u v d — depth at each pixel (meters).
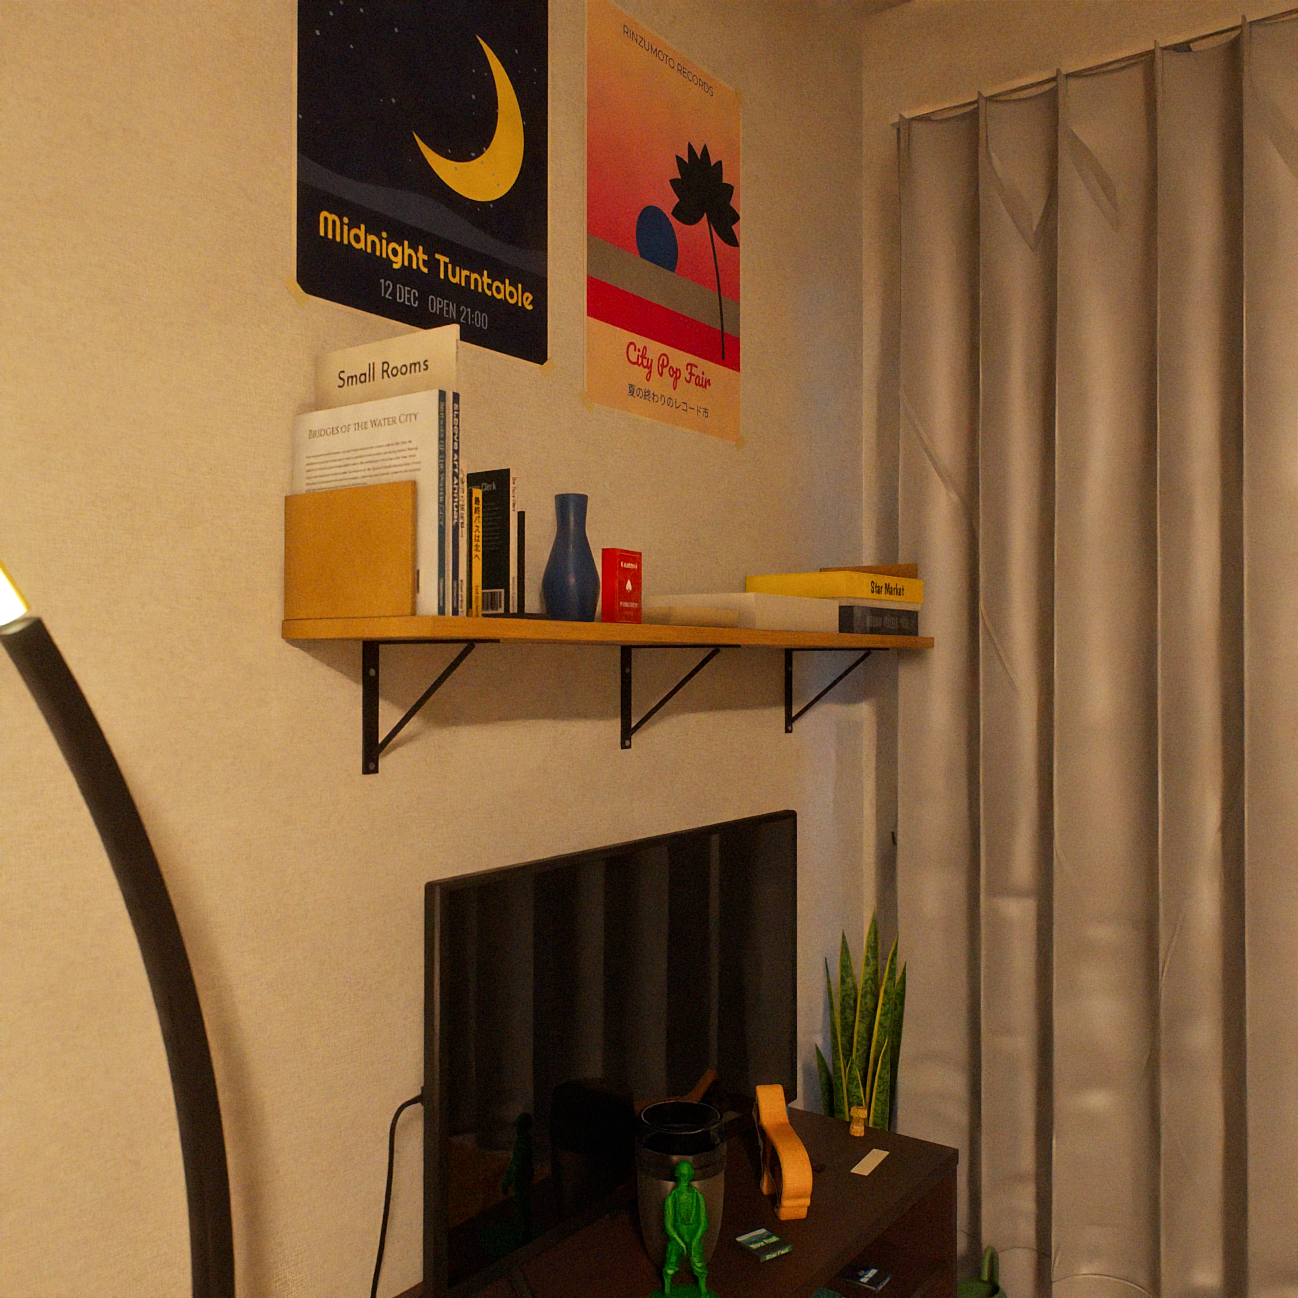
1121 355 1.984
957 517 2.151
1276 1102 1.806
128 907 0.838
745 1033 1.642
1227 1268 1.878
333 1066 1.306
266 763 1.239
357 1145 1.332
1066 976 1.966
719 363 1.947
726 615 1.582
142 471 1.129
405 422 1.160
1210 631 1.908
